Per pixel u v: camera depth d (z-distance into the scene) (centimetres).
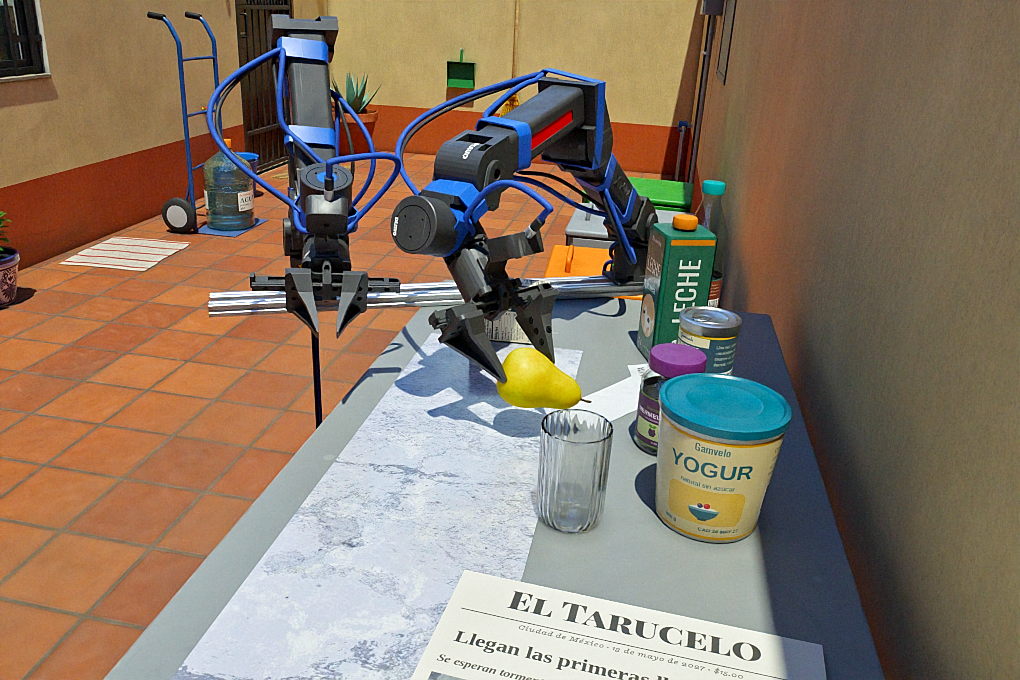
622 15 637.7
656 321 108.5
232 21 532.4
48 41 373.7
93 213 420.7
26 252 377.1
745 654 60.0
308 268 93.7
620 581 68.4
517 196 571.0
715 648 60.5
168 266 390.2
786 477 85.2
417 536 72.6
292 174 114.0
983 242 61.3
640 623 62.6
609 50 649.5
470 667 57.5
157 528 200.0
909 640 66.3
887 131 90.8
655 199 292.8
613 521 76.4
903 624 68.1
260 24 572.5
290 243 119.5
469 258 88.5
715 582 68.8
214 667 57.1
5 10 347.3
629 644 60.4
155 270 383.8
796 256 137.2
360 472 82.0
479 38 665.0
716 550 73.0
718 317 97.7
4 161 357.0
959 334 63.9
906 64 86.2
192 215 437.5
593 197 122.1
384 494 78.6
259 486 219.7
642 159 677.4
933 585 62.9
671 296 106.7
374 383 101.3
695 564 71.0
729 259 244.2
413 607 64.0
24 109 364.7
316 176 95.1
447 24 665.5
